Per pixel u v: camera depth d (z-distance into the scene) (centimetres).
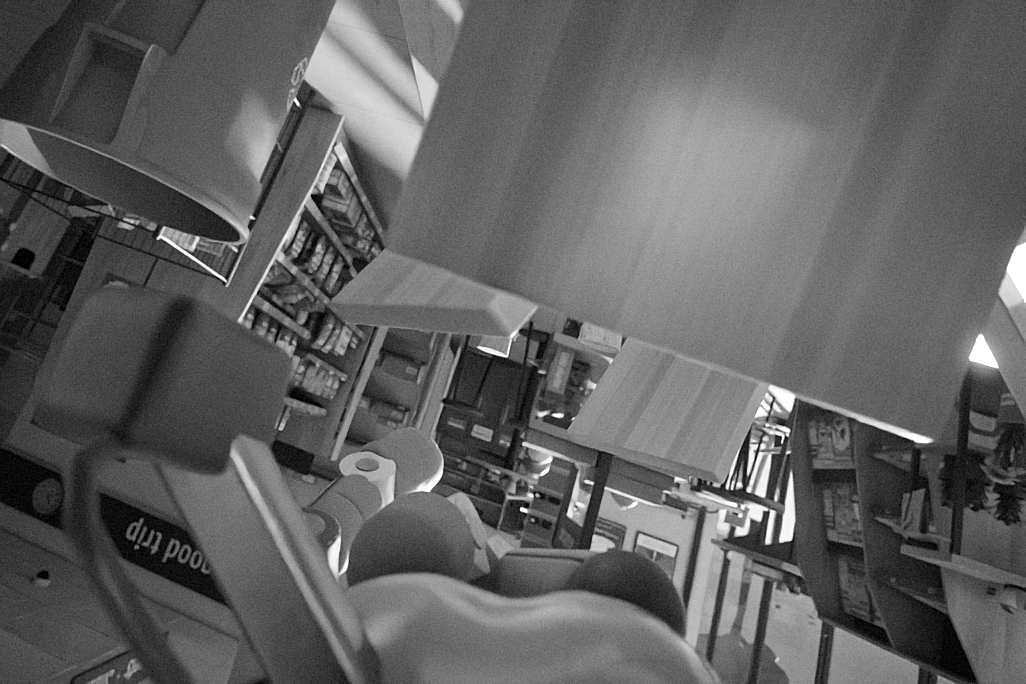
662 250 9.2
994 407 262.2
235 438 8.6
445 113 9.4
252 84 155.3
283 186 277.8
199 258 268.3
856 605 364.5
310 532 9.1
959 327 9.0
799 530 399.9
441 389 691.1
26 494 602.1
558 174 9.3
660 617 10.5
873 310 9.1
